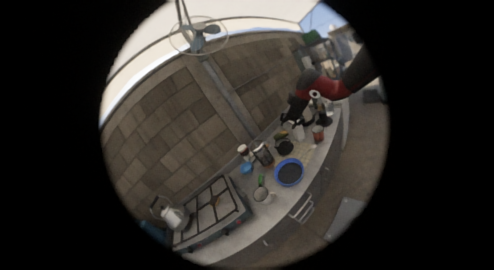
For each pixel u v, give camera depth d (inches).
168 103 27.15
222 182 23.26
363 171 20.43
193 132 31.97
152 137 24.97
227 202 16.41
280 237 14.92
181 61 27.16
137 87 20.30
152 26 12.02
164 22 13.98
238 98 38.65
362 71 4.02
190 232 11.25
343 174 28.09
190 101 30.74
